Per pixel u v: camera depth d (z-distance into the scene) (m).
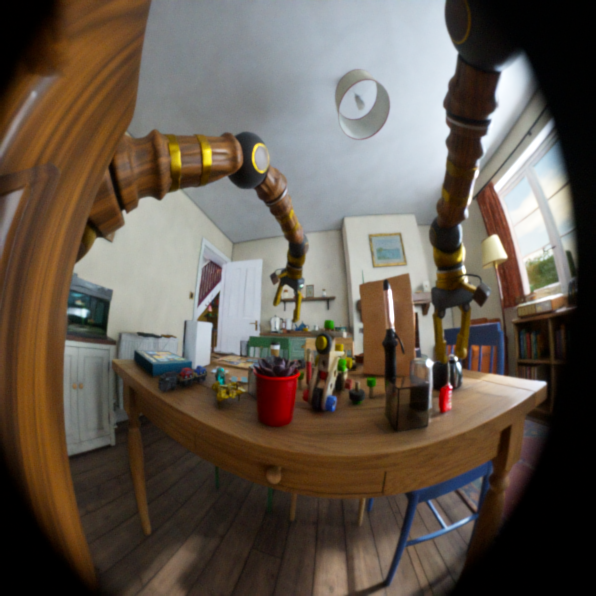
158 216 1.651
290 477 0.251
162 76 0.799
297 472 0.251
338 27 0.576
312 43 0.700
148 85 0.819
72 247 0.051
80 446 0.420
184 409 0.311
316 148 1.494
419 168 1.364
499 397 0.112
